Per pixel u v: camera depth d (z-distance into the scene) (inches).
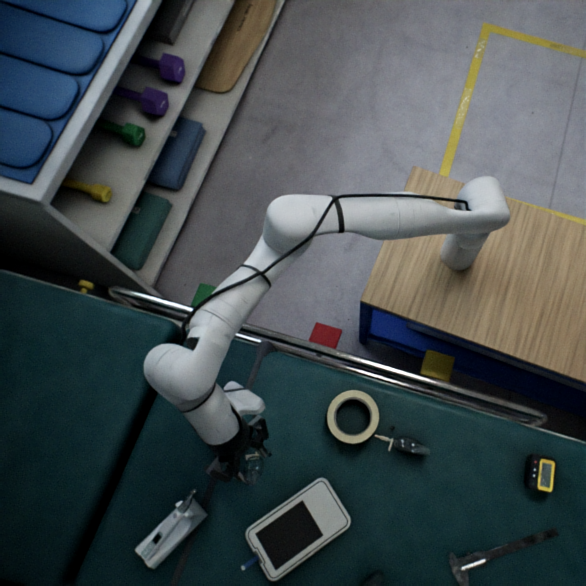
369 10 87.50
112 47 46.28
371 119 81.08
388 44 85.66
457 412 44.42
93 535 41.61
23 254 64.79
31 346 43.63
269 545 39.40
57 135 43.06
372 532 41.08
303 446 42.67
